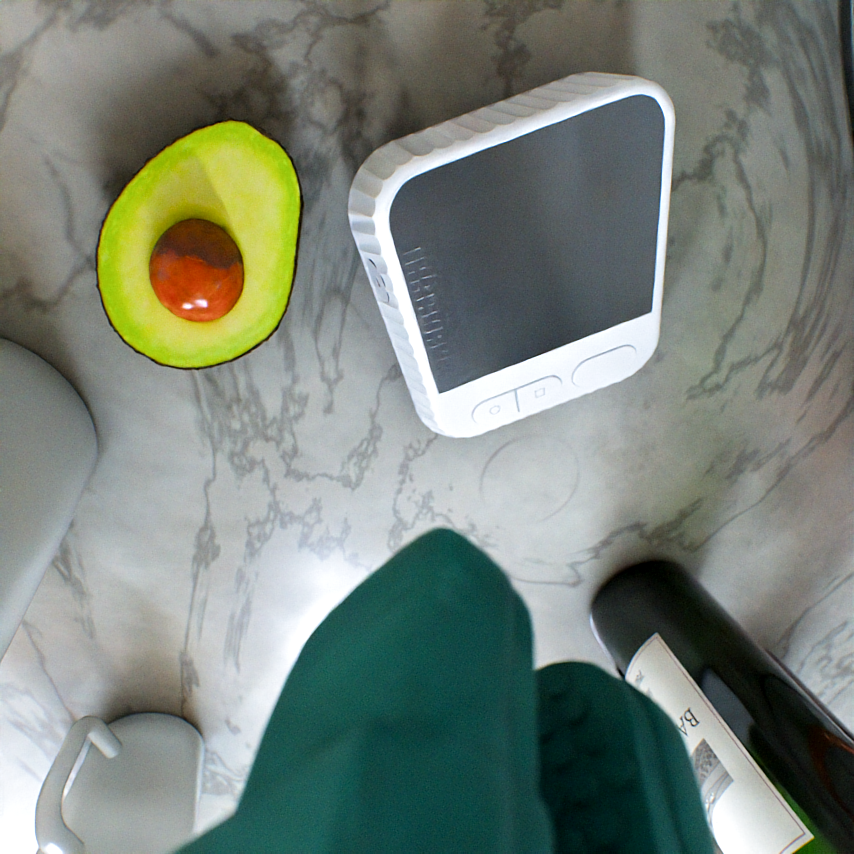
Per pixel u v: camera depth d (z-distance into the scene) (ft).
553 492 1.105
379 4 0.744
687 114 0.869
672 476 1.141
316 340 0.902
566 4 0.783
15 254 0.782
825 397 1.132
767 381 1.091
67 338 0.836
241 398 0.918
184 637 1.081
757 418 1.122
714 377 1.066
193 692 1.137
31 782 1.151
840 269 1.024
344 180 0.819
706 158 0.901
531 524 1.126
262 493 0.992
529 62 0.803
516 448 1.050
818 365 1.098
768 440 1.149
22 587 0.609
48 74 0.713
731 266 0.983
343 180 0.819
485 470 1.057
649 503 1.158
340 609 0.208
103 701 1.106
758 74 0.866
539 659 1.279
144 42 0.716
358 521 1.051
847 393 1.138
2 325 0.813
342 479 1.009
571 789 0.176
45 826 0.846
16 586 0.592
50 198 0.763
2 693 1.057
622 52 0.819
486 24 0.775
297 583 1.080
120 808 0.950
